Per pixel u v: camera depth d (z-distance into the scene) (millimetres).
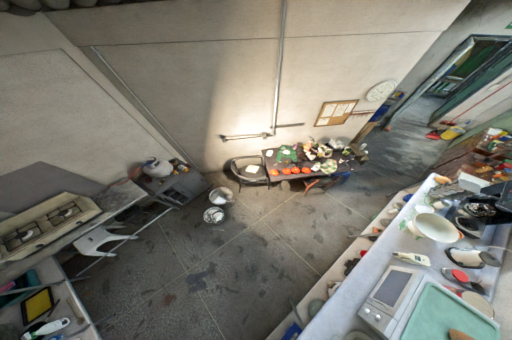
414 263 1133
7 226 1293
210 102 1584
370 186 2702
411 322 812
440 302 869
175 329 1548
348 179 2815
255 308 1645
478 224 1365
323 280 1570
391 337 785
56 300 1495
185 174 2048
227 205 2319
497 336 774
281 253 2002
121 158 1718
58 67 1045
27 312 1430
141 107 1520
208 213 2212
